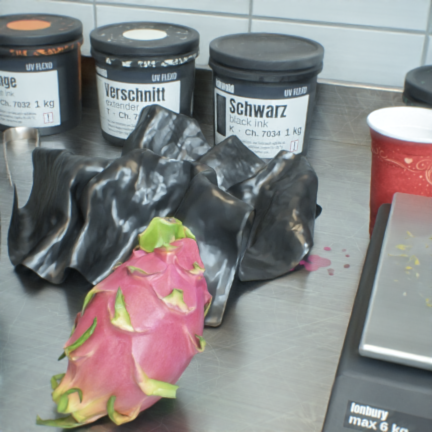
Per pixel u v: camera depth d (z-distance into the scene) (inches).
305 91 28.84
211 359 18.51
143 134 27.05
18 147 31.23
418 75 26.34
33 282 21.58
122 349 15.31
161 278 15.82
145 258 16.26
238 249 19.97
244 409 16.88
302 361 18.53
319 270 22.61
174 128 27.47
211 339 19.27
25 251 22.93
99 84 31.00
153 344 15.39
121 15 34.17
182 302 15.77
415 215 19.94
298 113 29.12
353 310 16.82
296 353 18.82
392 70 31.33
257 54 28.50
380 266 17.43
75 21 32.74
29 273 22.03
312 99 29.70
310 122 30.39
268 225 23.22
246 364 18.37
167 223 16.48
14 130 31.80
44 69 31.04
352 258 23.33
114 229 21.61
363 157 31.18
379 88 31.10
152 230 16.38
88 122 34.30
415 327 15.19
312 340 19.34
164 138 27.29
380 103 31.35
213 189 19.97
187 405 16.95
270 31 32.25
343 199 27.32
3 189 27.37
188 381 17.72
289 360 18.55
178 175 21.62
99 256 21.16
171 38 30.57
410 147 21.35
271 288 21.60
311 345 19.14
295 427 16.39
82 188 22.69
